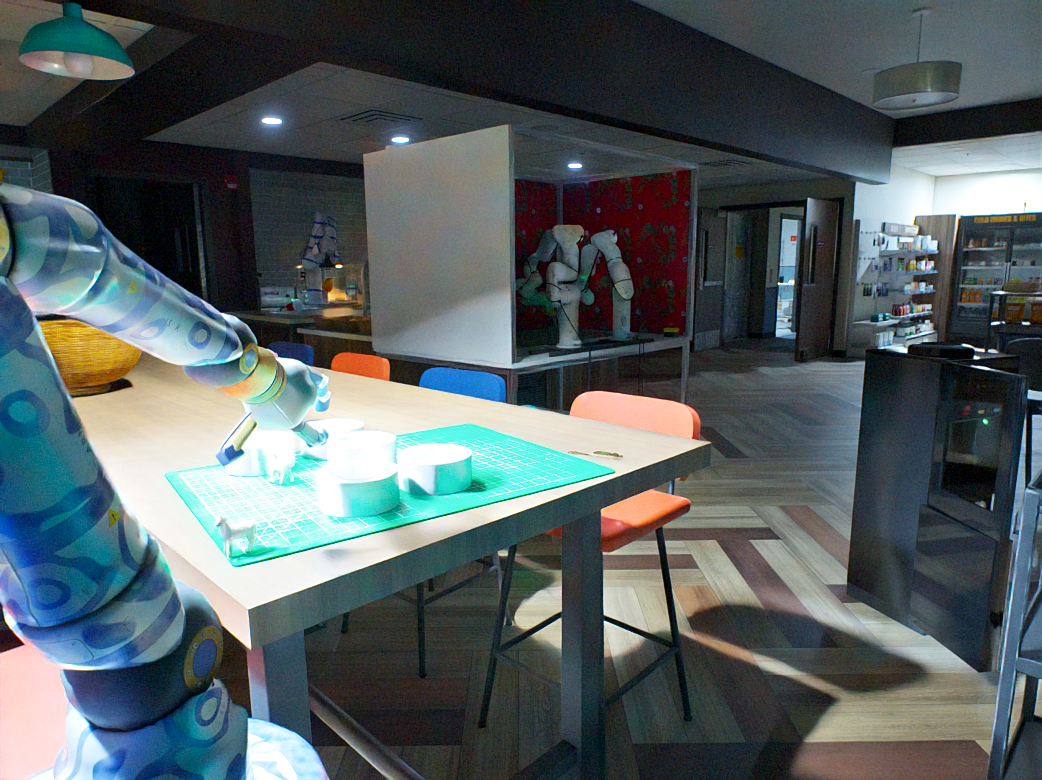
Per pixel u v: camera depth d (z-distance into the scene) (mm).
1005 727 1348
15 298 380
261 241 7656
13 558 413
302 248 8010
